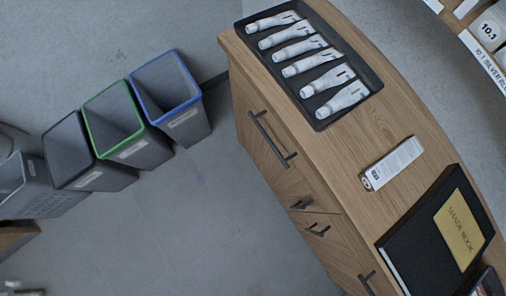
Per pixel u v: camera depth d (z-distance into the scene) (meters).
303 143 0.408
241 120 0.889
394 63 0.462
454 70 0.330
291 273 1.153
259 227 1.228
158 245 1.189
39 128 0.807
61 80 0.712
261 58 0.429
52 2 0.467
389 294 0.415
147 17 0.743
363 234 0.361
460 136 0.384
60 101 0.786
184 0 0.772
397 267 0.313
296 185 0.674
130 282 1.116
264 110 0.536
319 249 0.906
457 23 0.177
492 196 0.351
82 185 0.896
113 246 1.174
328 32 0.472
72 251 1.149
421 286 0.301
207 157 1.340
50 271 1.097
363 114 0.427
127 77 0.946
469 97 0.326
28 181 0.748
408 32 0.381
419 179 0.389
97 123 0.942
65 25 0.555
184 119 0.991
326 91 0.435
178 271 1.148
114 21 0.669
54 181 0.782
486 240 0.317
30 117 0.727
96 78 0.829
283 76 0.444
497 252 0.335
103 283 1.103
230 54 0.472
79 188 0.901
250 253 1.187
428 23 0.329
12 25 0.428
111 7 0.615
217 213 1.248
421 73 0.407
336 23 0.498
